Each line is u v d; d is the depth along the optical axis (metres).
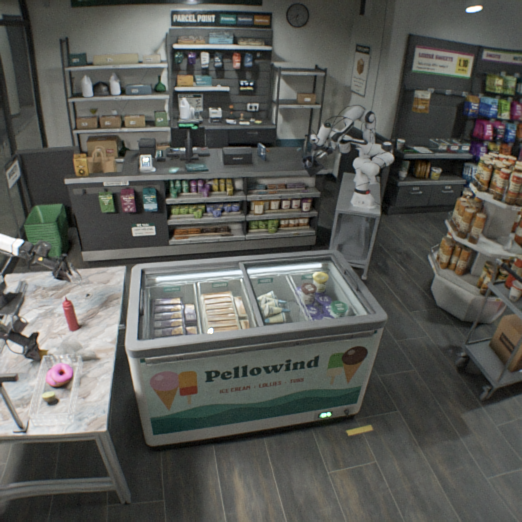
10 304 2.104
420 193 4.918
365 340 2.044
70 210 4.109
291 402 2.191
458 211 3.108
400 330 3.188
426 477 2.107
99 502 1.919
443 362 2.896
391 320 3.290
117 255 3.708
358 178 3.372
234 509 1.952
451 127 4.870
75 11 4.280
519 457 2.191
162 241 3.731
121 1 4.309
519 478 2.084
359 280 2.275
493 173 2.875
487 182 2.908
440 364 2.878
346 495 2.030
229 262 2.397
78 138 5.047
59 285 2.353
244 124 5.091
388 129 4.765
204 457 2.204
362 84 4.938
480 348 2.742
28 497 1.896
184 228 3.900
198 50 4.819
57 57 4.507
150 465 2.140
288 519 1.913
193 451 2.233
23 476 1.988
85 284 2.374
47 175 3.867
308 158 3.650
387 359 2.910
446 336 3.142
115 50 4.630
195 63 4.773
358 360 2.119
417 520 1.889
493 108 4.459
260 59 5.026
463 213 3.066
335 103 5.556
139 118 4.796
